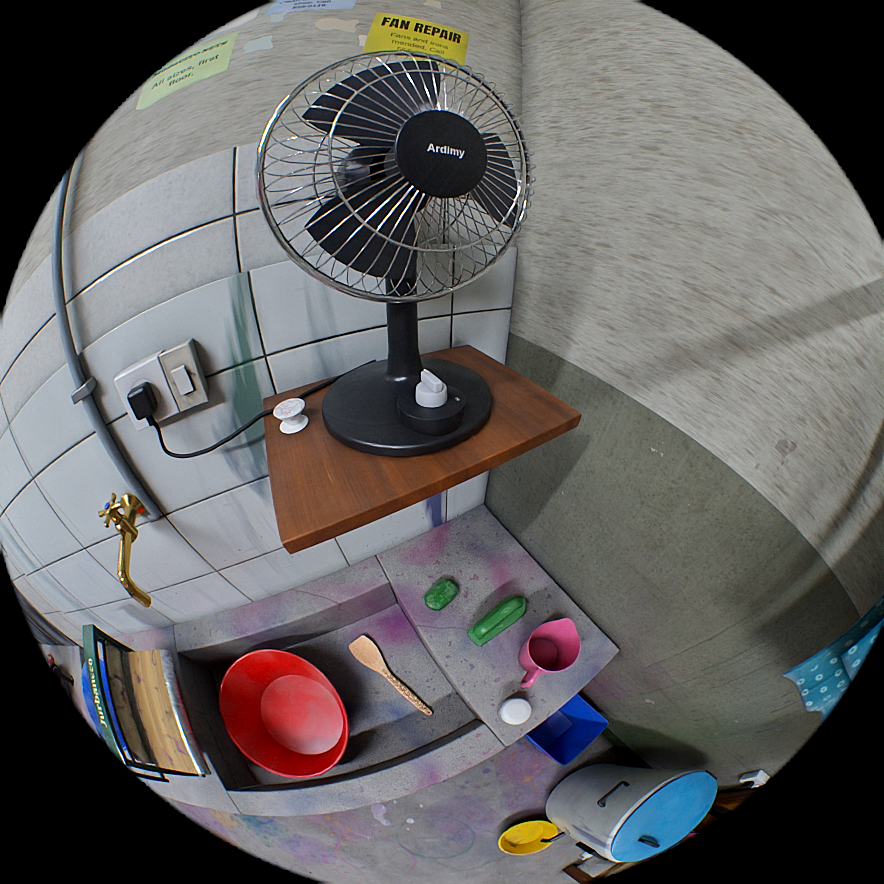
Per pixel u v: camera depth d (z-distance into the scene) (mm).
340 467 268
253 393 351
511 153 340
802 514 163
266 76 91
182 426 299
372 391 317
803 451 162
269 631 523
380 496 243
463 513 855
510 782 507
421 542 771
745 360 215
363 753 393
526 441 311
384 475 263
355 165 183
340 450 286
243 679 432
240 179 189
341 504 233
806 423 154
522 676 485
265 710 423
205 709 303
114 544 256
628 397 385
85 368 148
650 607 421
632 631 471
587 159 266
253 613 537
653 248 265
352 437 280
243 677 435
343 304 363
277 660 506
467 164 159
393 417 293
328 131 130
